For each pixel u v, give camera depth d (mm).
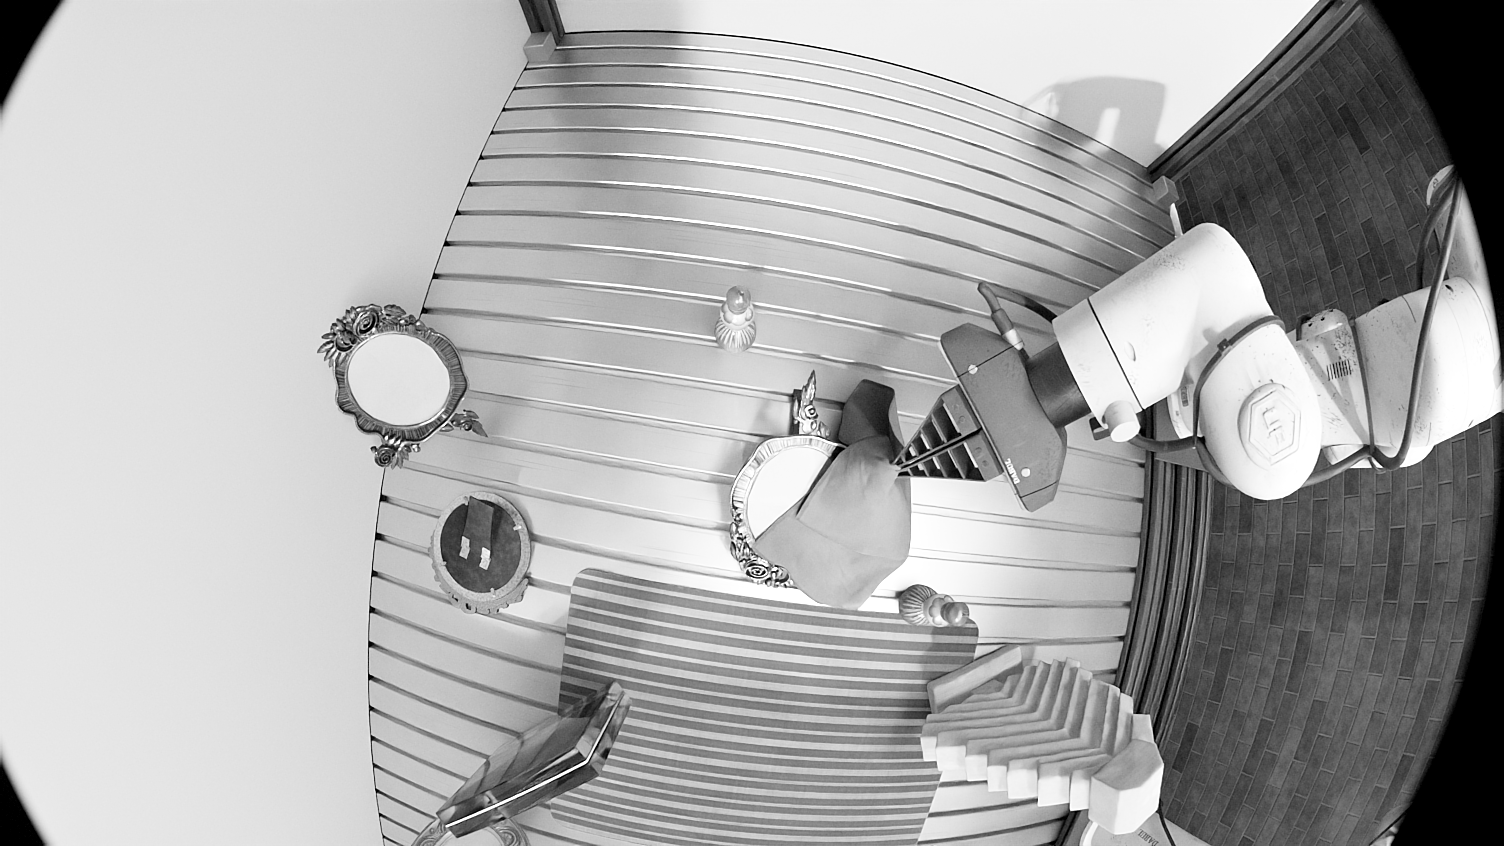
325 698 382
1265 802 475
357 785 408
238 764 225
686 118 569
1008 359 266
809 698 469
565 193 553
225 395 257
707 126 566
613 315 529
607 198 551
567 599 487
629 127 567
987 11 432
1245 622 932
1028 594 483
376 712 467
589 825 445
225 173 199
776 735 463
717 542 495
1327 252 594
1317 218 605
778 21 555
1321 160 490
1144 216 559
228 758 215
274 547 326
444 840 382
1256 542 971
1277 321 120
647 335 538
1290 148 636
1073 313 229
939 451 325
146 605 166
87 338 109
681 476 517
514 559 481
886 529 411
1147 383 195
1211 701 968
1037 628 477
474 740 462
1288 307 845
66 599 83
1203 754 891
